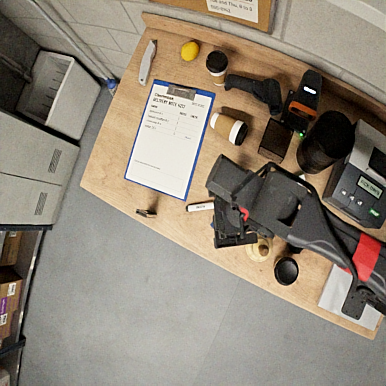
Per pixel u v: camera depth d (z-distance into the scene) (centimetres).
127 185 79.0
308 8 47.0
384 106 59.4
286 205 31.3
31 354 185.0
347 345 138.1
